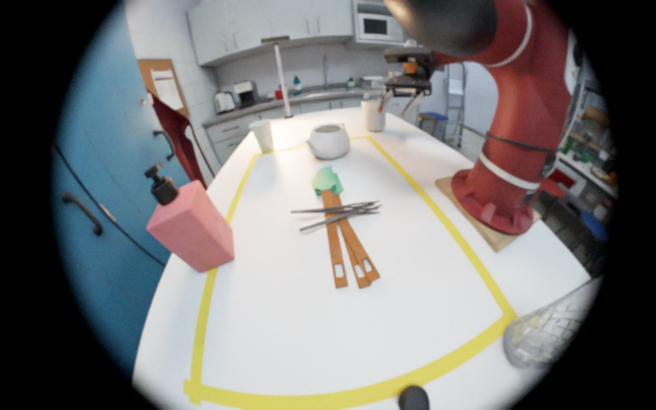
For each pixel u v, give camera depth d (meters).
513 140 0.155
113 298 0.106
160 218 0.134
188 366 0.086
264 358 0.116
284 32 1.004
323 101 1.253
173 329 0.119
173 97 0.734
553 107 0.092
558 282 0.095
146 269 0.212
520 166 0.154
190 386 0.066
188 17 0.662
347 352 0.123
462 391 0.061
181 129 0.490
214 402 0.060
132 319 0.124
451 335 0.115
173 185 0.153
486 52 0.118
